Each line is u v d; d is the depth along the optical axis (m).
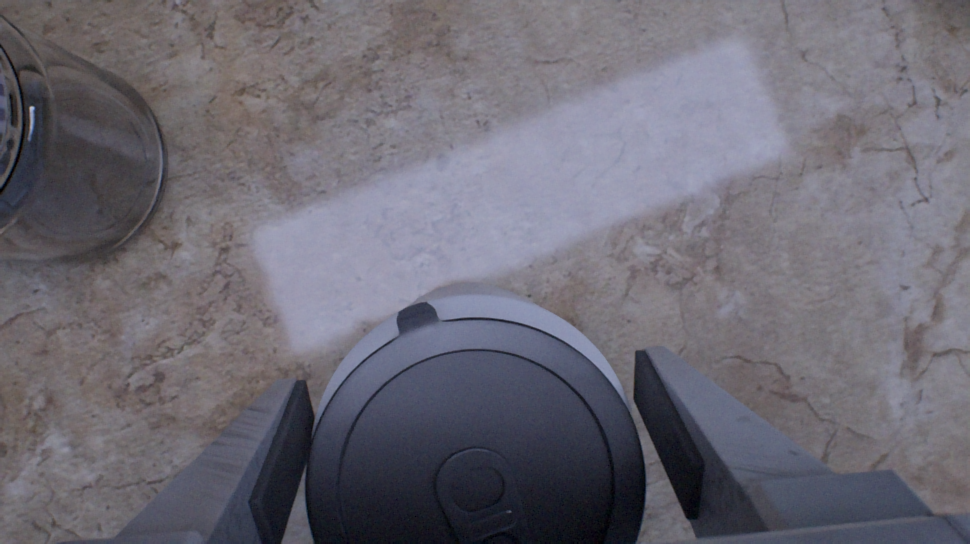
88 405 0.207
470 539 0.102
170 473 0.208
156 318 0.207
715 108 0.211
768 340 0.212
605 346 0.211
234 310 0.208
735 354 0.212
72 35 0.206
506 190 0.209
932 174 0.213
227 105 0.207
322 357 0.209
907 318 0.213
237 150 0.207
